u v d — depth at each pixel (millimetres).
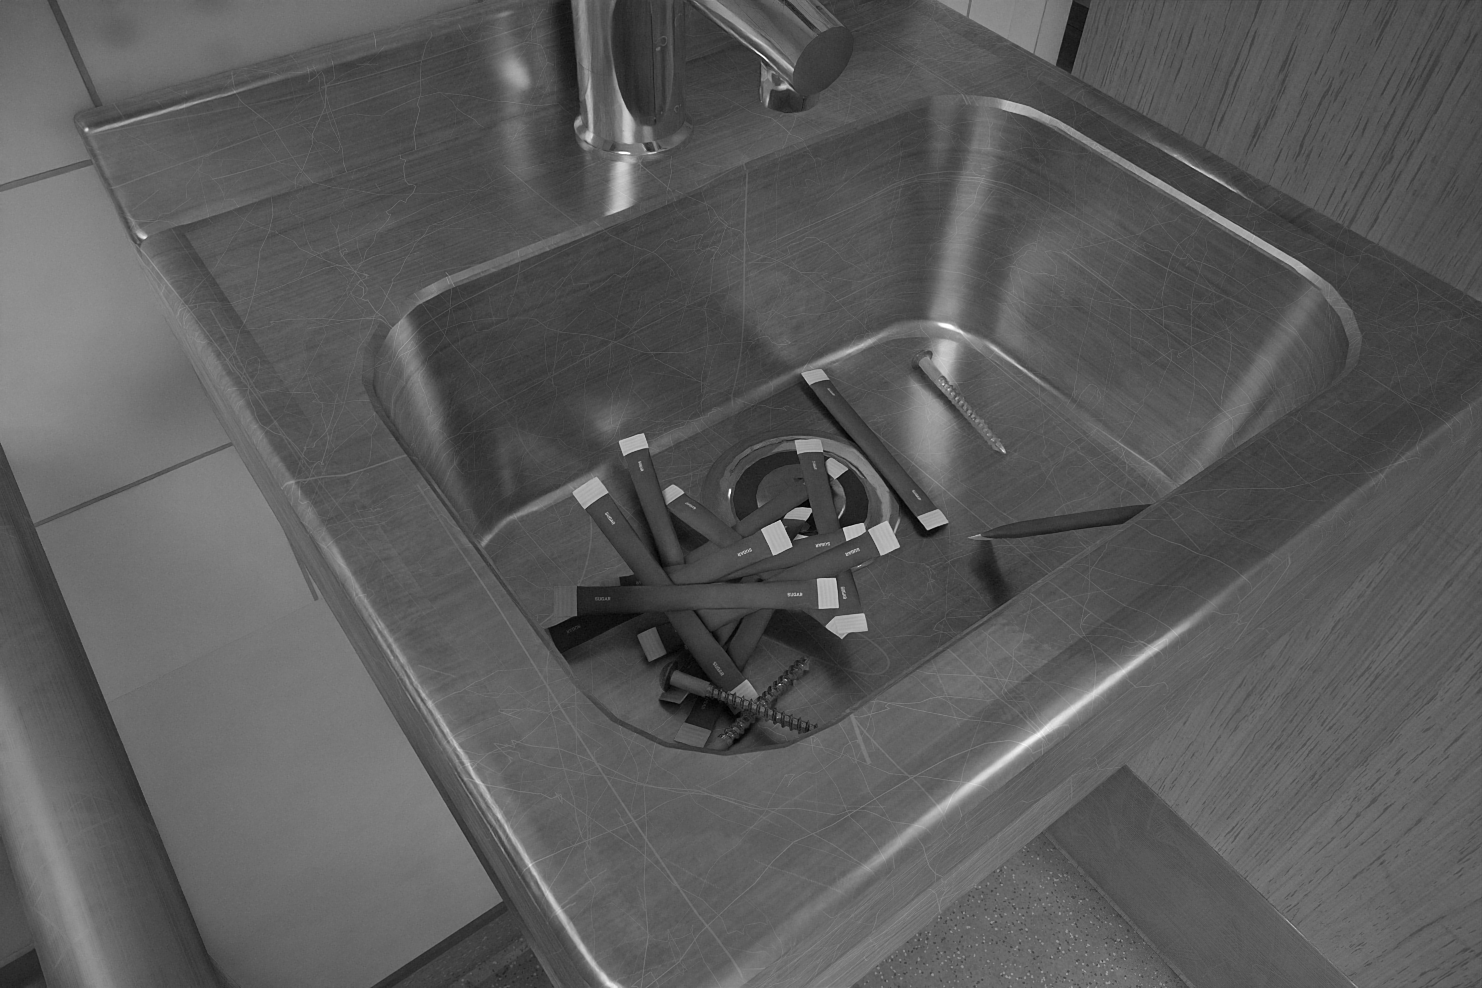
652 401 502
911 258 554
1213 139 654
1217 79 636
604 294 450
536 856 257
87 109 385
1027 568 475
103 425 465
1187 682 348
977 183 527
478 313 417
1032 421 536
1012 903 1131
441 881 910
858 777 275
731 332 509
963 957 1094
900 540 484
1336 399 373
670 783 272
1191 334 473
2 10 352
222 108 399
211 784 655
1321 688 771
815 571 438
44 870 196
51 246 407
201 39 394
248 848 718
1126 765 998
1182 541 329
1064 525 428
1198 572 320
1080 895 1139
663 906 252
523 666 293
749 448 516
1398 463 352
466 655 295
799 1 346
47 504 472
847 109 491
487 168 451
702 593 425
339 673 663
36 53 365
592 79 438
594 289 445
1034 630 306
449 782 296
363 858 812
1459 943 769
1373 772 765
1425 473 376
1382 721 739
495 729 279
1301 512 336
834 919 257
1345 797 797
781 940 247
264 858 736
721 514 489
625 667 436
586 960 242
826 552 441
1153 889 1047
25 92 371
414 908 911
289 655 626
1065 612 310
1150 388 500
